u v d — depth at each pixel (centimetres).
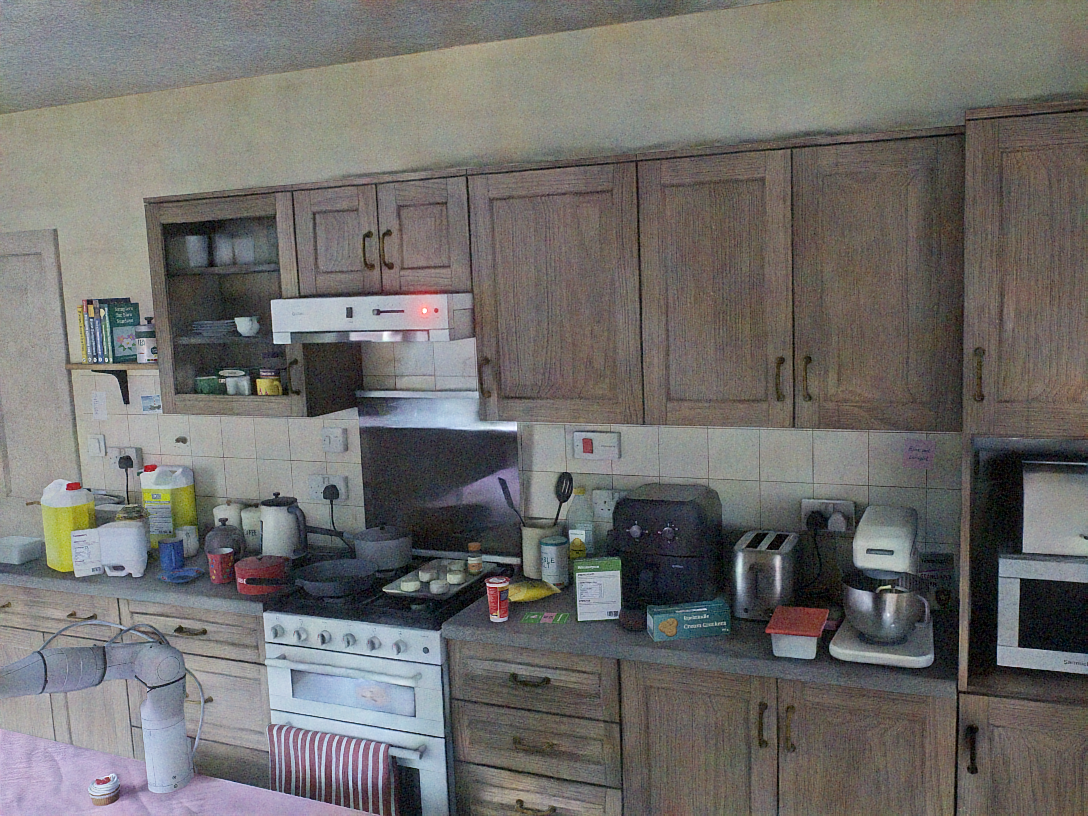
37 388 409.8
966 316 214.5
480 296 288.5
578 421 281.7
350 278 305.1
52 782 234.4
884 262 244.3
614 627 267.2
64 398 401.2
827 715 238.8
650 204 265.3
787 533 280.6
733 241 258.1
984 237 211.1
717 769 251.1
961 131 233.6
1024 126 205.4
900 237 242.1
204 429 376.7
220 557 319.4
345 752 283.9
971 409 216.6
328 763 287.2
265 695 306.4
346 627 287.5
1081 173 202.6
